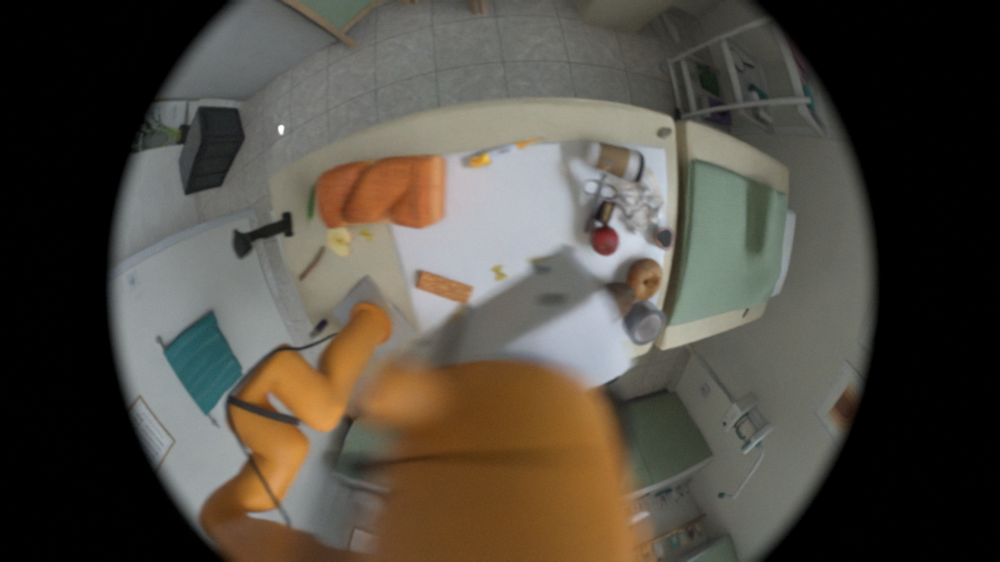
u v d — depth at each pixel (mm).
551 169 399
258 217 1070
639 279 439
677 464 946
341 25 461
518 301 98
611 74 759
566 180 407
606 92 811
